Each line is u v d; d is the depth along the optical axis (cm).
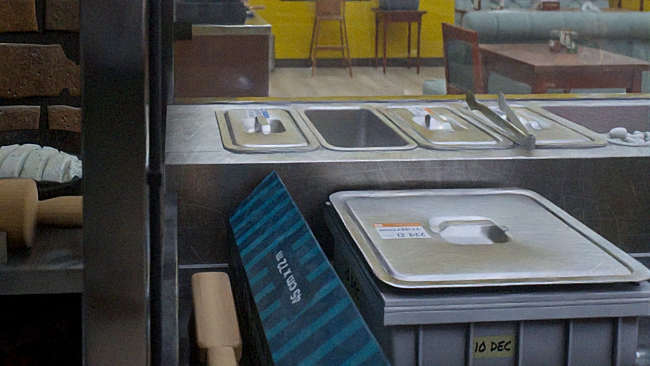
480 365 69.9
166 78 126.9
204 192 94.0
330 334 56.6
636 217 98.1
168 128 111.0
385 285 70.5
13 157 86.6
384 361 49.7
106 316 47.6
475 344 69.6
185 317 82.0
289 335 60.8
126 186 46.9
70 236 70.5
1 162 86.7
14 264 64.3
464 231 84.2
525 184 96.7
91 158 46.5
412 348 69.2
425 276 69.7
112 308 47.6
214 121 115.5
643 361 73.6
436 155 97.2
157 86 47.2
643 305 69.2
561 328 70.1
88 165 46.6
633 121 127.6
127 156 46.7
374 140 118.9
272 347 61.3
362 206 88.1
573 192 97.2
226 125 113.3
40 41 111.8
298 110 121.8
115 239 47.1
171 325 61.0
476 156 96.8
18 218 65.0
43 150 90.4
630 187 97.7
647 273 70.4
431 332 69.2
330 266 64.4
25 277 63.4
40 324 73.4
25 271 63.4
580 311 68.8
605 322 70.4
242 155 97.0
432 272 70.5
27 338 72.9
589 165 97.0
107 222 47.0
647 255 98.2
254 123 115.5
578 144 101.1
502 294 68.8
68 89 112.8
